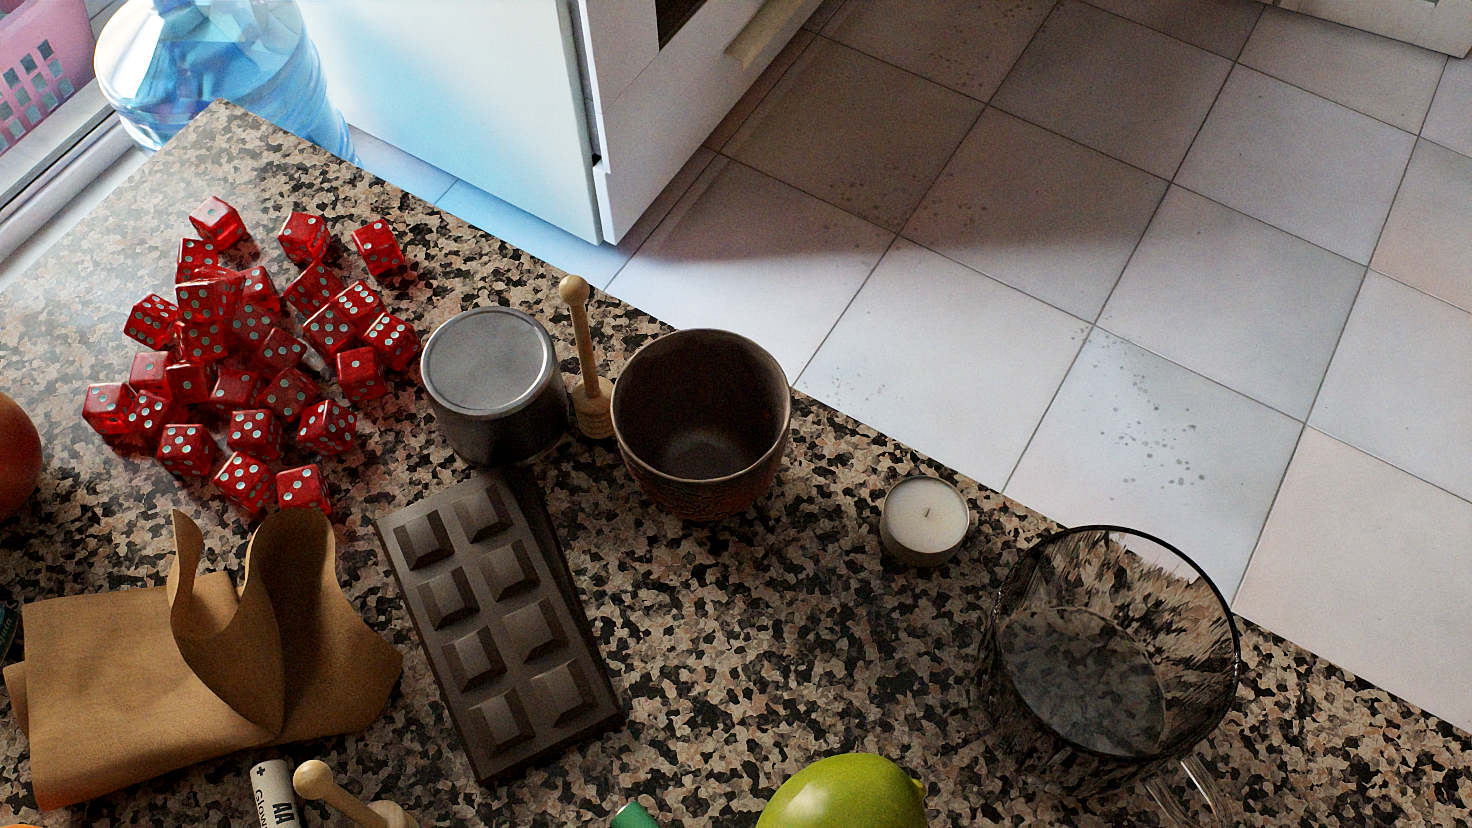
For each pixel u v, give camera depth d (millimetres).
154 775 457
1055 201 1799
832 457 549
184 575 442
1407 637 1440
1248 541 1508
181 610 439
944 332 1674
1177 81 1934
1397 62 1963
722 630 505
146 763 454
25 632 472
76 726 457
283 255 609
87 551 523
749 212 1786
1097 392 1623
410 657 499
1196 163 1841
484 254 610
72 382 569
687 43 1569
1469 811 465
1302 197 1806
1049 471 1560
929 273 1728
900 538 511
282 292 597
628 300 1702
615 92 1459
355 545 525
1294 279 1724
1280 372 1641
